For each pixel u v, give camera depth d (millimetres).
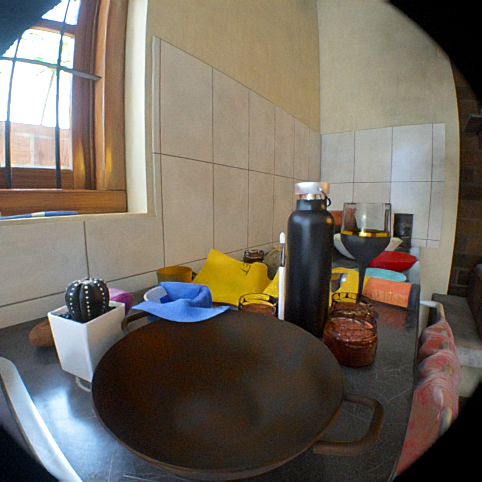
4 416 294
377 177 1341
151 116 610
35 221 439
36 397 248
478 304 833
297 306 390
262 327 329
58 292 474
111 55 592
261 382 279
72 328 275
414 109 1181
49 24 510
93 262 526
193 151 717
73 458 181
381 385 275
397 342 366
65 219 482
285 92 1132
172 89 637
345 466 179
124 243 579
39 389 262
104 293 301
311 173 1426
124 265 584
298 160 1274
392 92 1234
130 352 272
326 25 1382
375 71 1267
